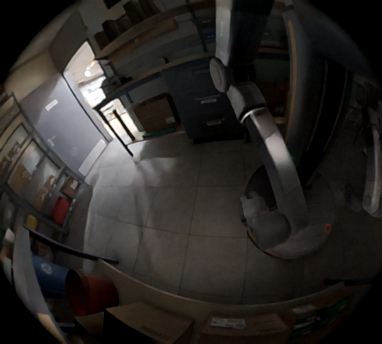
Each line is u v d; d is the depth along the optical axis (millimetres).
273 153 230
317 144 305
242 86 241
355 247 274
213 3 347
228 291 530
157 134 1358
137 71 1150
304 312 145
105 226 1065
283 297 384
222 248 713
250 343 112
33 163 862
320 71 125
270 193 578
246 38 123
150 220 982
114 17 416
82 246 971
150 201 1102
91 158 1996
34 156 872
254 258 612
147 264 754
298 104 249
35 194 890
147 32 636
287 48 499
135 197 1186
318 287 303
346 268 240
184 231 854
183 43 894
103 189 1448
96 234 1030
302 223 198
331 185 649
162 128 1407
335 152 777
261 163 1009
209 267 658
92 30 465
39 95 630
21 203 482
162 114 1247
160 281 658
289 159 219
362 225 311
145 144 1772
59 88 980
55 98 982
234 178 1002
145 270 726
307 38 74
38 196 790
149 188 1203
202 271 652
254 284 511
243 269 592
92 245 954
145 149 1680
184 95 914
